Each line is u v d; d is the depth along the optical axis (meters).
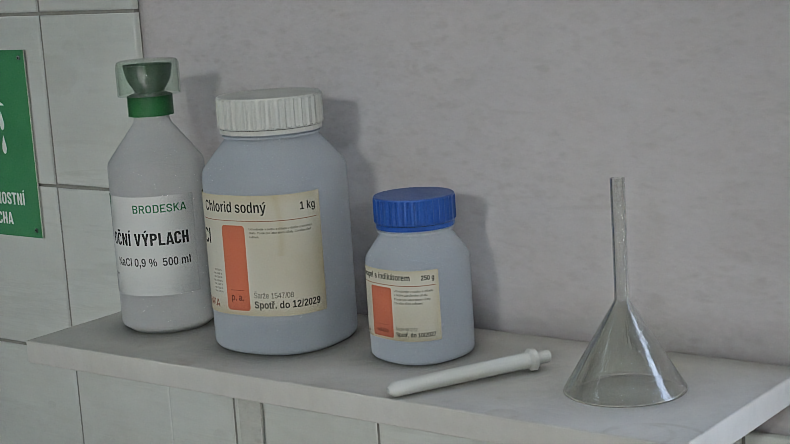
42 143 1.389
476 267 1.134
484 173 1.115
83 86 1.343
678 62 1.007
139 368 1.109
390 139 1.161
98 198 1.358
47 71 1.367
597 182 1.060
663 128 1.022
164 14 1.279
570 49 1.053
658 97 1.020
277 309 1.077
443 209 1.034
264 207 1.064
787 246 0.984
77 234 1.383
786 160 0.974
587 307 1.083
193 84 1.274
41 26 1.361
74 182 1.373
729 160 0.998
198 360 1.092
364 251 1.196
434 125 1.134
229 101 1.075
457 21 1.105
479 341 1.094
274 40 1.212
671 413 0.908
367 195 1.184
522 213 1.101
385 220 1.035
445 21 1.111
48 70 1.366
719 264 1.015
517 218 1.105
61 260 1.403
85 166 1.360
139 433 1.382
